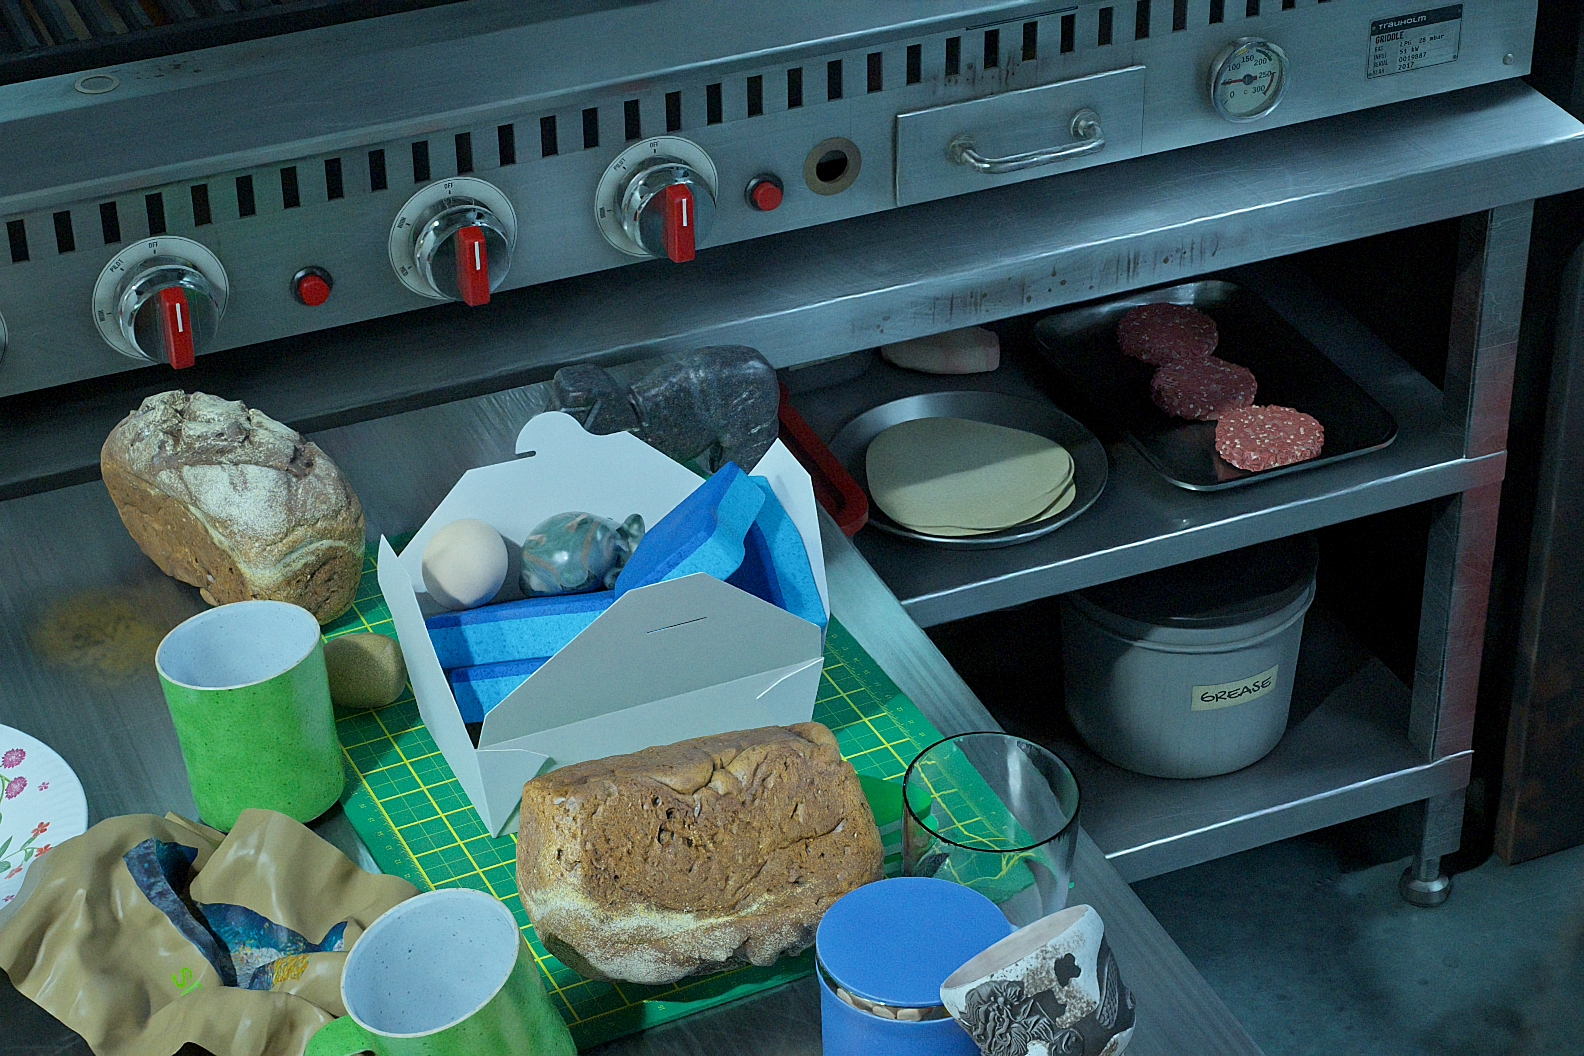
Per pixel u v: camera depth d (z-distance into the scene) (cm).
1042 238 226.5
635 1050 160.2
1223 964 272.3
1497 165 236.5
